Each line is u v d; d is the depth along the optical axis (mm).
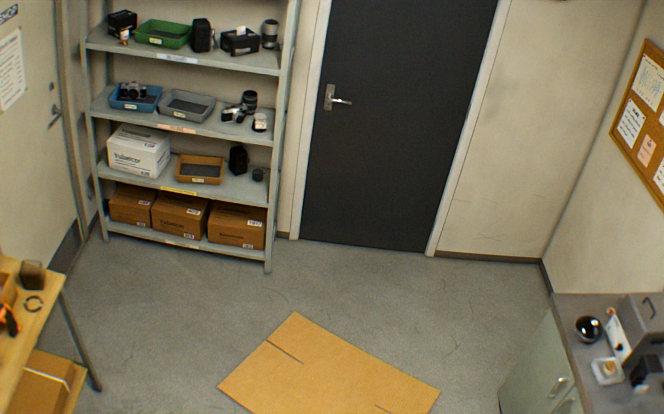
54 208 2256
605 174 2760
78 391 1668
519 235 3261
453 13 2569
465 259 3329
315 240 3218
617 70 2744
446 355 2602
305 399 2191
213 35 2315
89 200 2728
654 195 2238
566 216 3137
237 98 2703
